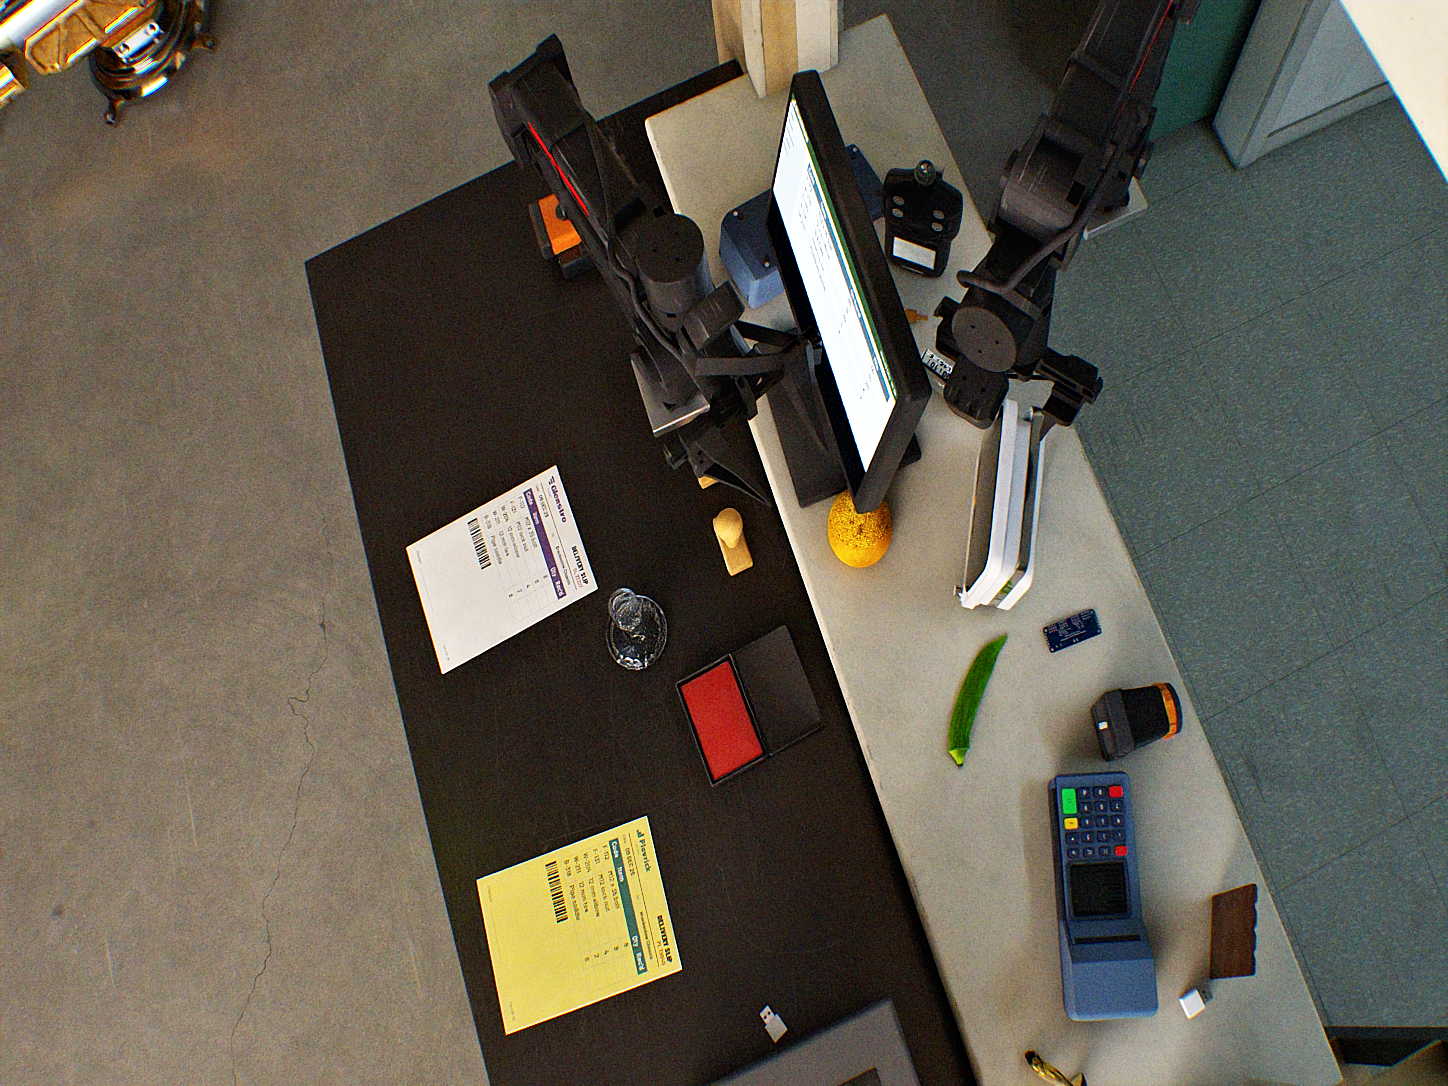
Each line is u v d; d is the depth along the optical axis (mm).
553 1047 1226
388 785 2269
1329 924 2025
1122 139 894
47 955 2233
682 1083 1203
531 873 1279
